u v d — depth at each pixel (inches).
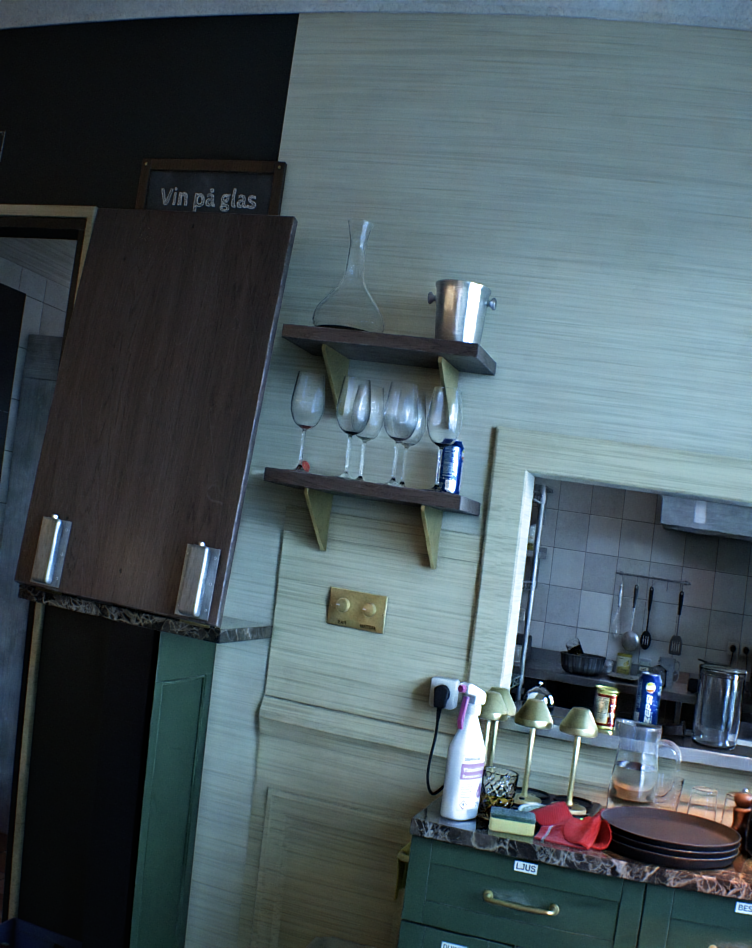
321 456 112.79
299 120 116.66
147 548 103.37
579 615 256.01
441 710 104.32
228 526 101.55
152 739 102.58
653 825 89.27
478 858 85.50
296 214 115.83
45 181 126.30
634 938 81.21
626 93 106.05
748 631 243.72
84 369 110.09
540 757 103.00
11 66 129.64
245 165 117.38
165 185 120.77
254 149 118.02
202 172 119.45
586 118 107.12
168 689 105.55
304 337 104.53
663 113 104.76
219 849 112.83
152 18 123.69
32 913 119.29
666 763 99.52
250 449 103.05
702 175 103.16
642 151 105.15
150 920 105.56
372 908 107.32
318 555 111.77
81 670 119.46
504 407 107.44
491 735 100.35
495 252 108.92
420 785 106.68
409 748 106.48
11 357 169.86
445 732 106.37
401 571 109.02
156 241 111.25
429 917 86.28
